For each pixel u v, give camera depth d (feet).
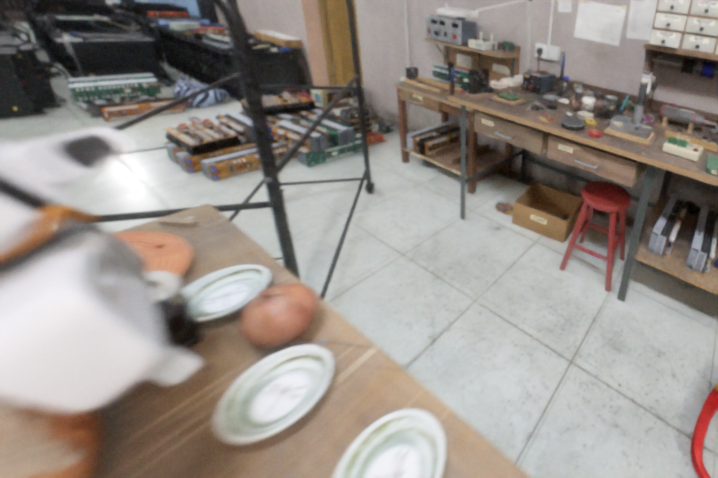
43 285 0.630
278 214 2.838
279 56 11.462
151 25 12.964
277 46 12.256
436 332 4.368
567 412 3.689
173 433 1.081
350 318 4.402
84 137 0.807
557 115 5.309
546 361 4.189
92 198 5.905
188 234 1.869
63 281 0.630
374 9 9.764
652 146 4.550
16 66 8.276
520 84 6.791
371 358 1.372
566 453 3.348
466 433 1.176
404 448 1.096
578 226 5.399
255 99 2.488
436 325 4.459
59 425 0.918
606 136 4.697
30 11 12.279
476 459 1.113
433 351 4.133
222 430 1.045
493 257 5.762
